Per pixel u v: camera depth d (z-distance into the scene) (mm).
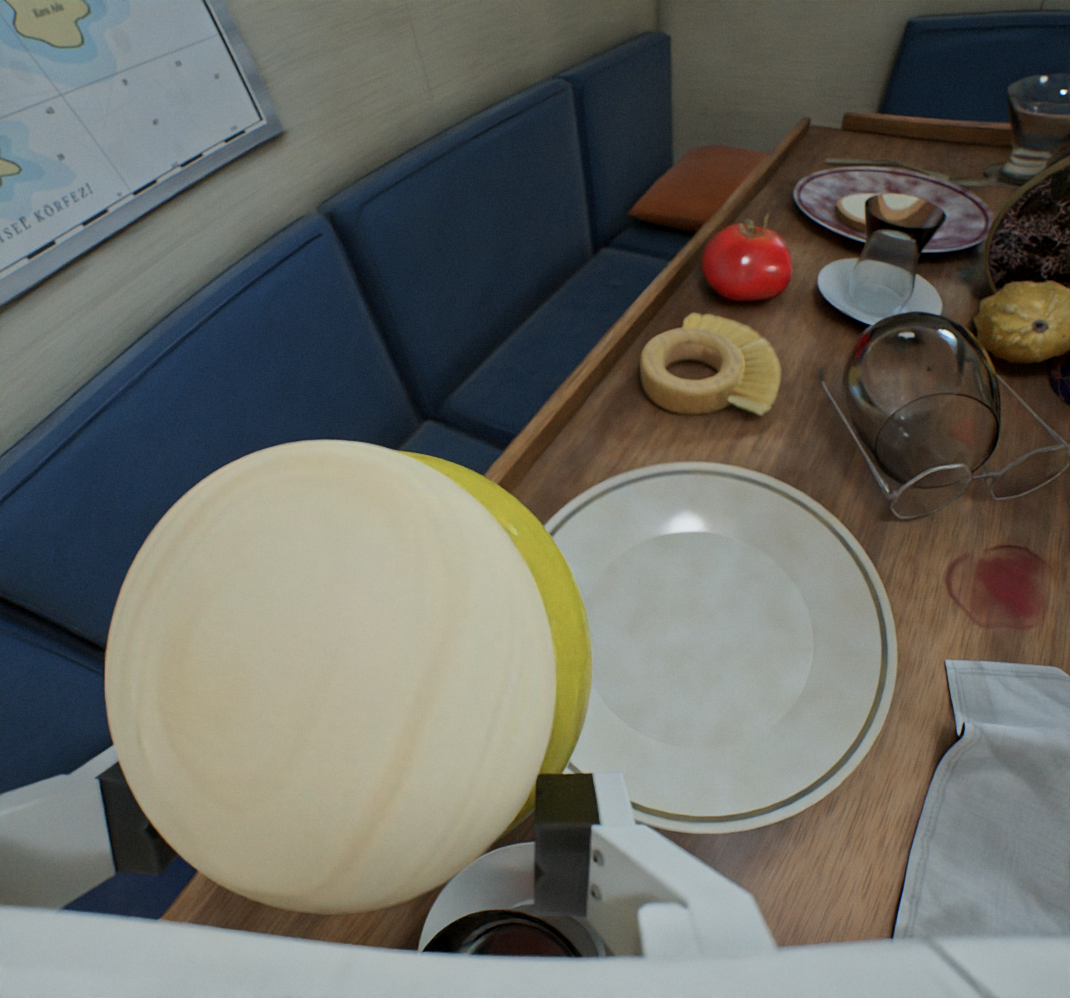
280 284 558
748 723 253
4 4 328
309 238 568
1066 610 251
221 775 57
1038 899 187
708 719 258
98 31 373
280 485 67
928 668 252
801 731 241
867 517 309
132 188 439
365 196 611
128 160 426
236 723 58
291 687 58
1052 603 255
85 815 70
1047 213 327
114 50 385
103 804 73
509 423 793
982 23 727
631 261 993
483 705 62
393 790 58
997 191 510
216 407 554
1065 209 318
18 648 455
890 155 596
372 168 668
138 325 512
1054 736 196
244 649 59
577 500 331
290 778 57
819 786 217
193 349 507
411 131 687
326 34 526
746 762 239
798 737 239
